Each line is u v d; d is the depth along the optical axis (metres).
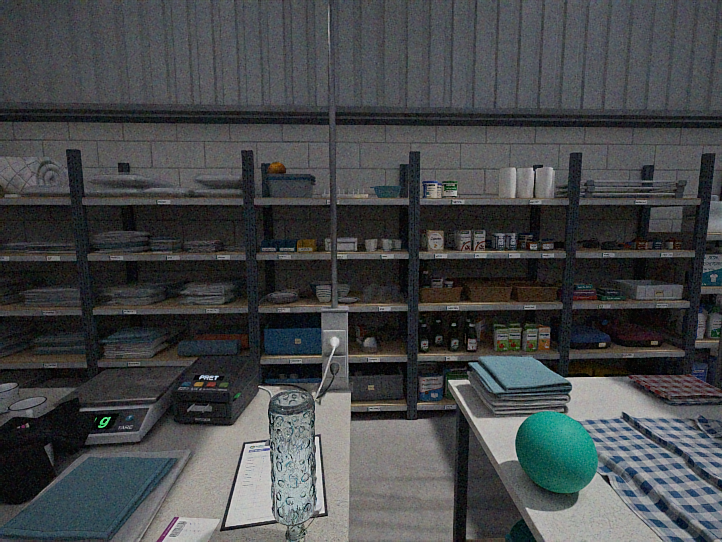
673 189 2.969
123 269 3.272
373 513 1.964
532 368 1.338
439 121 3.230
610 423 1.181
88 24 3.067
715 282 2.925
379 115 3.170
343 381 1.417
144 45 3.125
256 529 0.776
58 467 0.975
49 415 1.067
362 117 3.250
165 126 3.143
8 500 0.846
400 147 3.247
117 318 3.321
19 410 1.123
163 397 1.221
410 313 2.793
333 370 1.344
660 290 2.913
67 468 0.940
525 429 0.895
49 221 3.195
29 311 2.672
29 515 0.772
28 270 3.238
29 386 3.030
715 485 0.899
